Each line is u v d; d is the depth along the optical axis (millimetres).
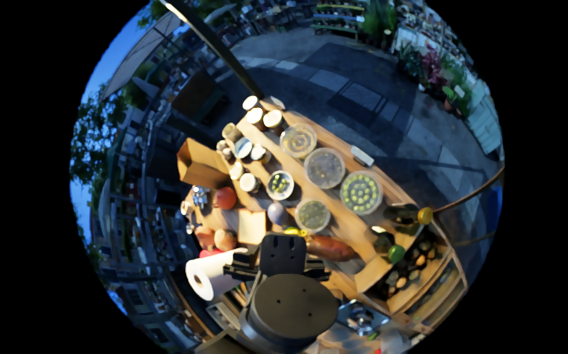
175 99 1339
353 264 319
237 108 2029
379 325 166
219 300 1013
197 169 420
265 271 111
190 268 248
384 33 1002
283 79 1850
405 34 670
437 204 748
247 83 516
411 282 178
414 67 878
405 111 1089
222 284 246
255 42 2958
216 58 3914
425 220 138
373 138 1183
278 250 121
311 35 2103
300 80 1721
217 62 3555
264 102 611
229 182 557
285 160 488
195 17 152
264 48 2528
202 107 1796
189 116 1680
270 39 2669
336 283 316
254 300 58
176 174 1731
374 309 215
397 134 1089
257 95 599
